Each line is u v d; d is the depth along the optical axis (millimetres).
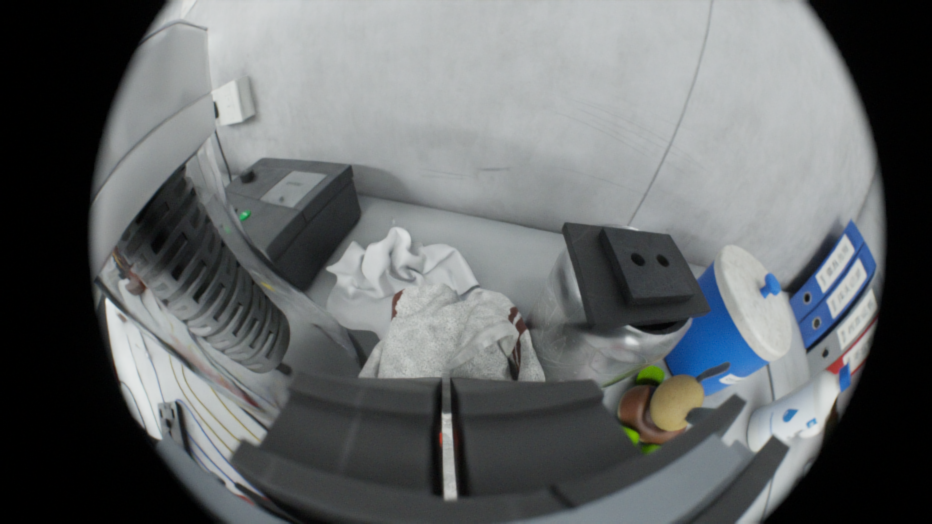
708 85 166
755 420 111
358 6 173
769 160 182
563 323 110
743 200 242
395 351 152
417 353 152
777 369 166
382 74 240
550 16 172
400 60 226
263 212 194
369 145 314
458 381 70
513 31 191
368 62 228
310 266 232
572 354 110
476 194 344
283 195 218
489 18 184
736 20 88
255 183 231
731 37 109
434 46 212
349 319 202
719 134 199
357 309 219
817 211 167
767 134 162
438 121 277
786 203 205
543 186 316
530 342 146
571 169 291
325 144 320
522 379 124
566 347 112
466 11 180
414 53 219
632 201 301
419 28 197
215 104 222
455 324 168
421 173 335
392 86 250
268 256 167
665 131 225
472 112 264
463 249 314
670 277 97
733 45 115
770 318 117
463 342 130
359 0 167
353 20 187
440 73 235
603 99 223
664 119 216
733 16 86
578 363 110
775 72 98
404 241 244
